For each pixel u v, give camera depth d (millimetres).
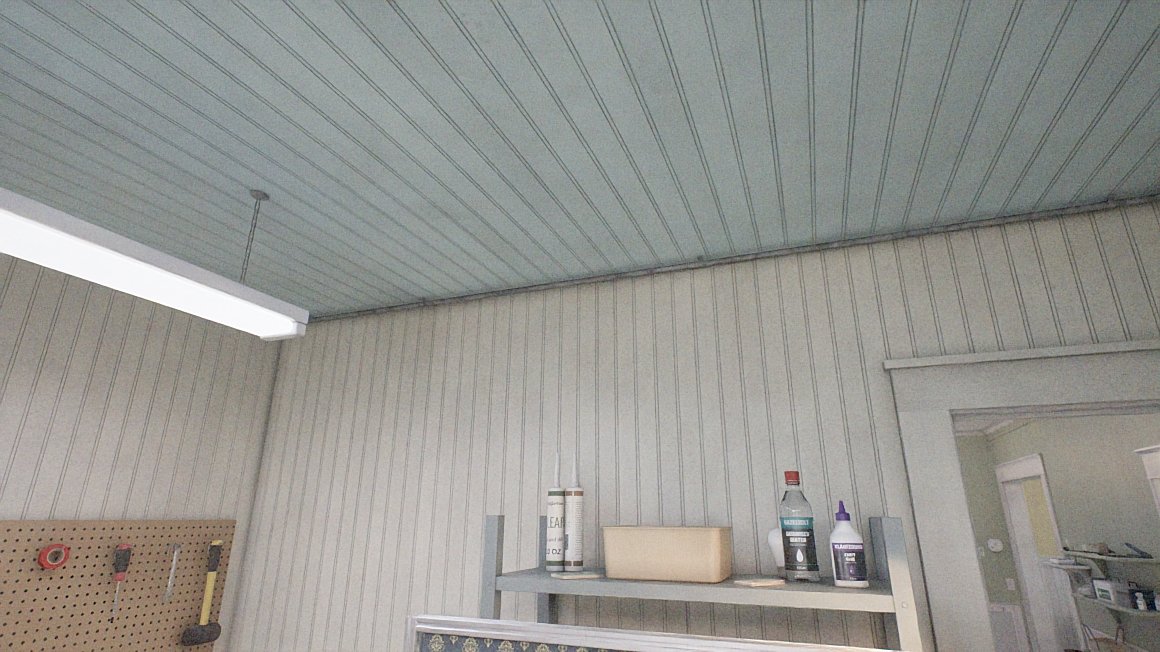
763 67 1022
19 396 1589
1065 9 902
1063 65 1014
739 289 1767
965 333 1510
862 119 1154
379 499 2015
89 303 1771
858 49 982
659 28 942
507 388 1960
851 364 1588
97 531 1707
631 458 1734
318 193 1432
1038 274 1489
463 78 1052
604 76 1045
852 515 1481
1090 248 1464
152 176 1364
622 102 1111
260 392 2293
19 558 1535
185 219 1563
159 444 1916
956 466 1413
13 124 1185
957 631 1319
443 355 2097
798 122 1164
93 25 943
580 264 1827
